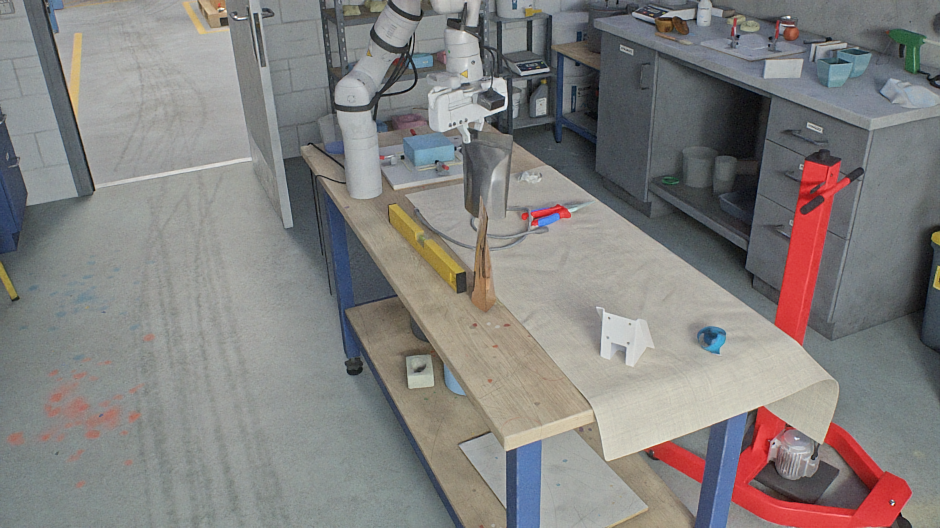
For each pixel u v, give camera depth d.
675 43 3.338
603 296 1.645
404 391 2.302
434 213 2.020
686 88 3.612
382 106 4.859
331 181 2.232
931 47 2.921
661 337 1.508
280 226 3.940
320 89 4.654
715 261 3.493
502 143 1.672
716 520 1.728
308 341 3.043
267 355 2.969
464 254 1.823
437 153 2.255
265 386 2.803
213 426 2.619
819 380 1.421
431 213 2.021
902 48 2.888
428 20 4.735
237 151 4.895
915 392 2.654
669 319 1.562
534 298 1.647
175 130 5.290
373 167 2.087
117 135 5.244
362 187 2.101
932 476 2.310
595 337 1.513
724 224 3.333
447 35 1.583
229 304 3.300
